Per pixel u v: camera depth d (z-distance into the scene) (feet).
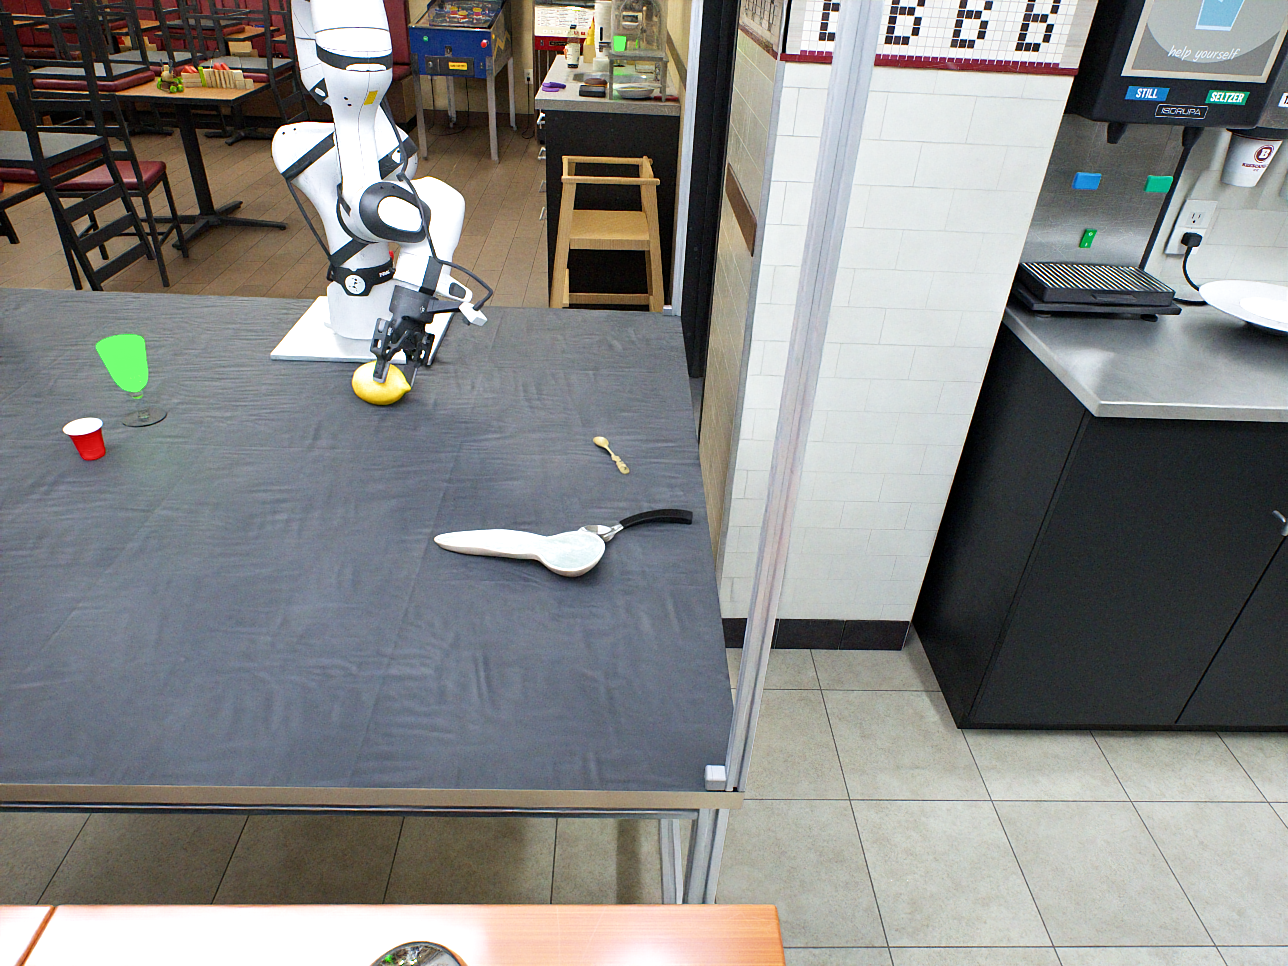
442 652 3.204
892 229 5.015
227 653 3.147
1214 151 5.606
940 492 6.102
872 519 6.222
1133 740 6.292
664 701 3.053
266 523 3.825
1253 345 5.170
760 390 5.595
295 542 3.720
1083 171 5.157
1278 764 6.168
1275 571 5.205
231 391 4.855
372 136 4.568
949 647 6.316
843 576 6.524
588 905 2.004
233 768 2.727
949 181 4.867
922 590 6.882
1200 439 4.646
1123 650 5.557
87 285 12.739
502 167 20.164
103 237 9.370
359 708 2.958
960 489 6.188
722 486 6.291
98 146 9.488
